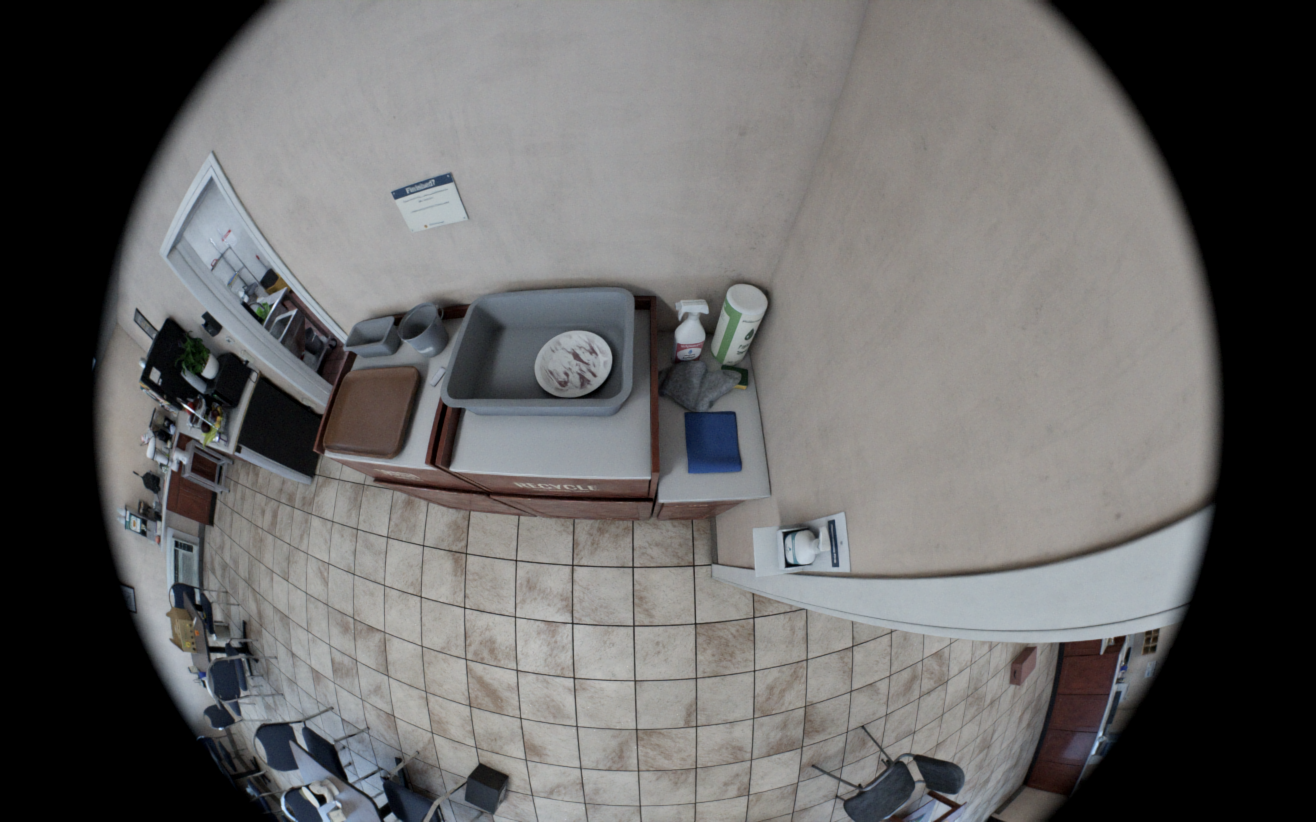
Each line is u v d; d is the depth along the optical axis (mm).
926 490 340
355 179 441
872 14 176
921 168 273
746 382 1043
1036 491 164
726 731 1201
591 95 428
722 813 883
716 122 490
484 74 337
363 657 1132
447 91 345
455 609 1420
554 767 1028
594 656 1392
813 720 1200
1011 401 207
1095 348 93
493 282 883
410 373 853
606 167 589
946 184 240
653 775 1049
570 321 961
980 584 207
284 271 567
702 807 918
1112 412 77
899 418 408
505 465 780
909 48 167
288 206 388
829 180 517
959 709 1017
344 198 473
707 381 1050
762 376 1021
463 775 873
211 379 678
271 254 478
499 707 1183
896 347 409
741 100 437
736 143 532
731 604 1549
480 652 1327
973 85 115
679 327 953
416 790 677
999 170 151
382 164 440
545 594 1524
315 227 502
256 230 366
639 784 1013
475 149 492
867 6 170
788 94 409
